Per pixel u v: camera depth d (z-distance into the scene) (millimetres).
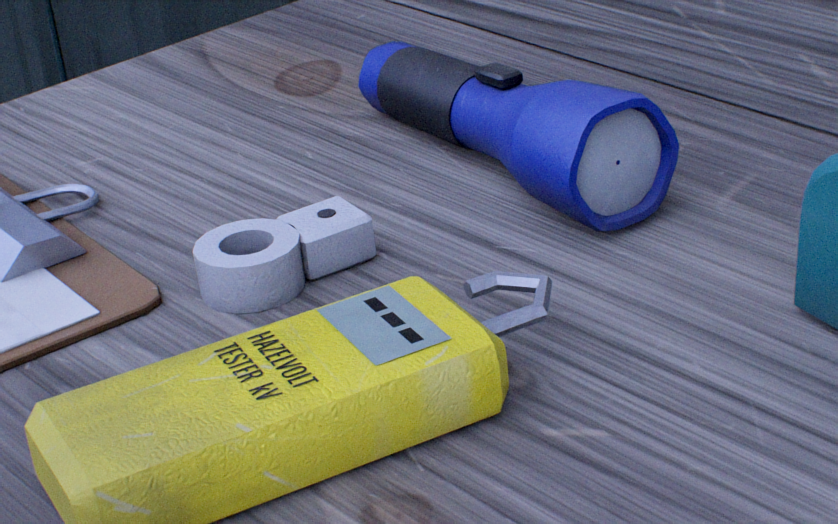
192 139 807
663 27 794
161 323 645
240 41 925
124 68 905
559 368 587
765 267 638
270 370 542
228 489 517
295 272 651
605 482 524
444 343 547
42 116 853
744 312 609
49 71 1467
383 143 779
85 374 616
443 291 646
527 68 846
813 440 533
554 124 659
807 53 731
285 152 781
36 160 802
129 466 503
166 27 1265
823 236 575
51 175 784
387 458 548
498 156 708
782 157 723
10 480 558
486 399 553
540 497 521
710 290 626
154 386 540
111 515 500
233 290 641
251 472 519
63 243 689
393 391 535
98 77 896
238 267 636
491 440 551
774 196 691
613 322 612
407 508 522
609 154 661
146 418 524
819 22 719
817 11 718
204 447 510
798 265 592
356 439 533
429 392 540
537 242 675
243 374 542
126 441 513
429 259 671
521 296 636
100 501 498
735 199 692
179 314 650
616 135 661
